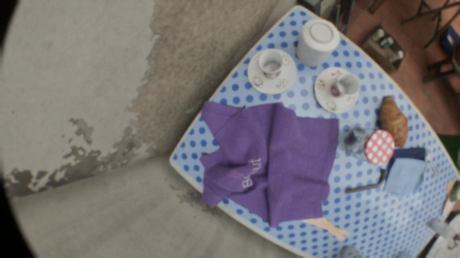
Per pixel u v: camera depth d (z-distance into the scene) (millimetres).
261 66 296
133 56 150
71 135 99
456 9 1168
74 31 58
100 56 103
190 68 285
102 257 74
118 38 113
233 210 353
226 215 385
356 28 1145
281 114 327
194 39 237
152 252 149
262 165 326
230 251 270
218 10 231
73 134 102
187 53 247
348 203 352
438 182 350
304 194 326
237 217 354
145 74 189
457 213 427
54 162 73
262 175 345
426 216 345
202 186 356
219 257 236
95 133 143
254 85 352
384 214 349
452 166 352
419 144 356
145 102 224
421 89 1124
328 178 352
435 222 320
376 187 343
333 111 349
